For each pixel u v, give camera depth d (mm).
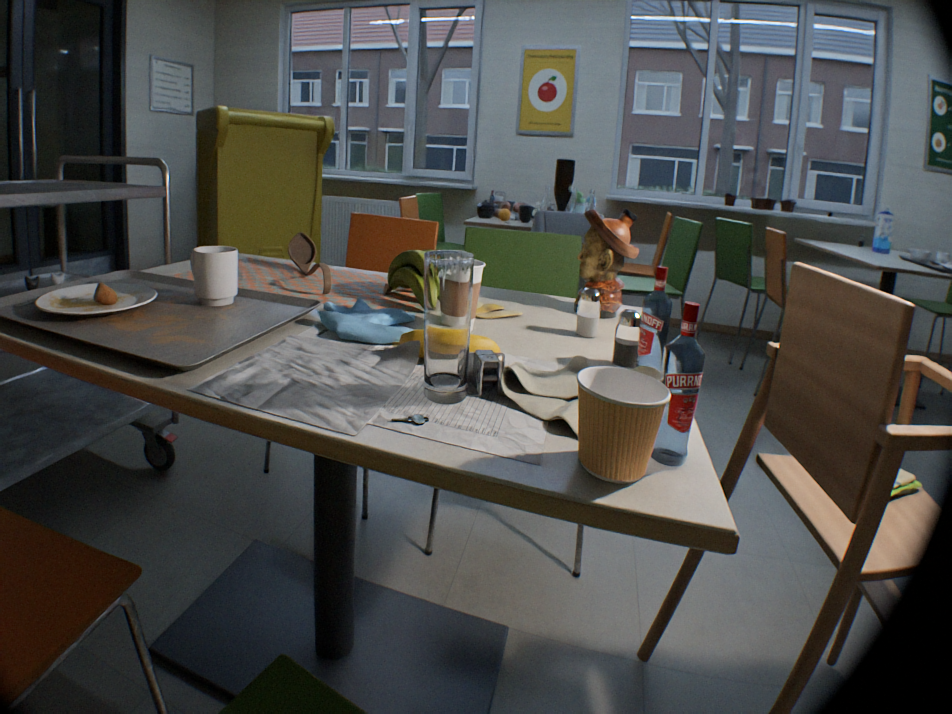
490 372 666
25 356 696
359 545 1436
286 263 1391
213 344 742
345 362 717
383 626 1146
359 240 1970
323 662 1038
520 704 980
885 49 3098
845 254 2589
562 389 652
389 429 545
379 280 1252
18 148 3281
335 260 4671
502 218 3005
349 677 1008
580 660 1086
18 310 819
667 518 417
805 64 3308
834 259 3374
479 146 4165
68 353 678
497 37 3992
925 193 3074
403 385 656
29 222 3427
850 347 629
